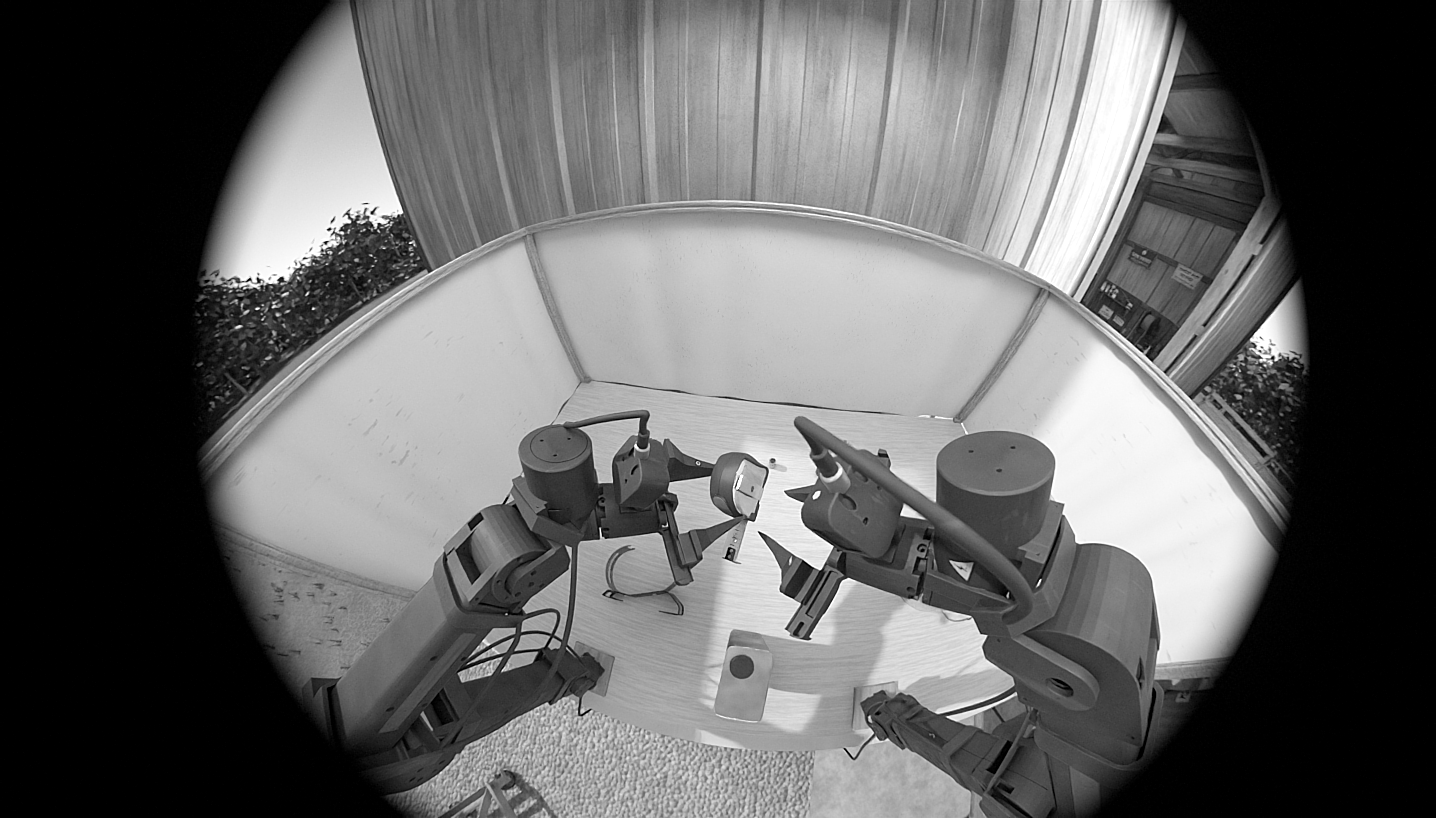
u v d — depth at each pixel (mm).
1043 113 214
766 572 452
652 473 167
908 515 534
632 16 229
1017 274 390
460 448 362
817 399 795
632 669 270
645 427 153
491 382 460
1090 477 240
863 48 270
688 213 464
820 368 709
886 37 237
